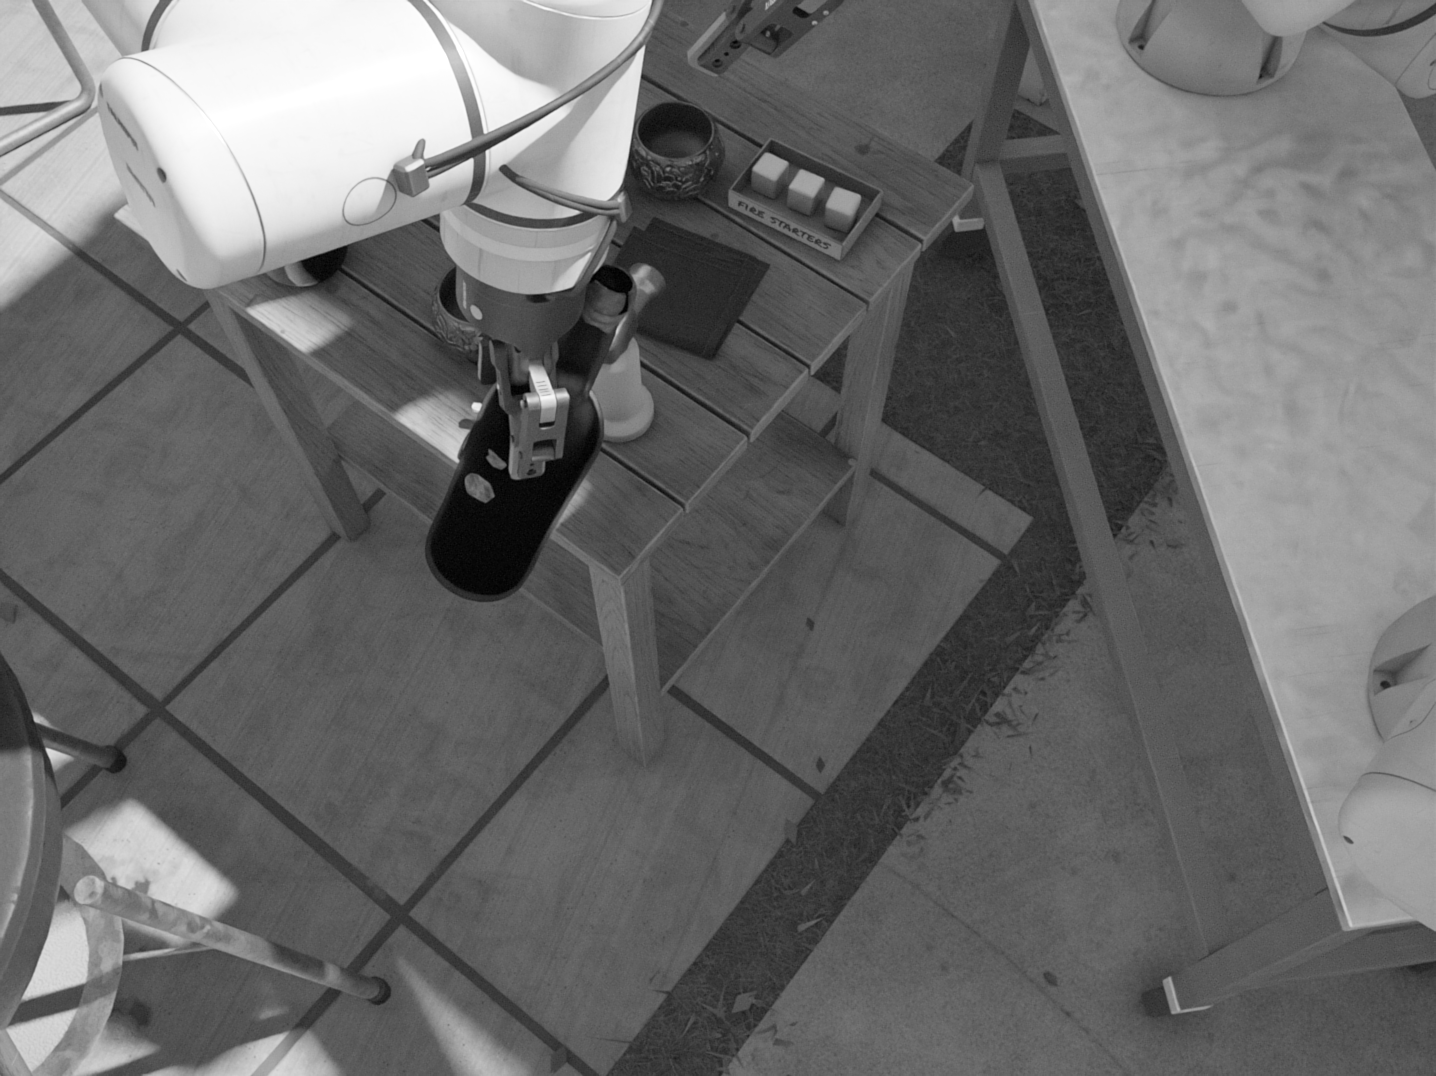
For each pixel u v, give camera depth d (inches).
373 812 64.55
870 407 61.17
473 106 24.16
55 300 77.65
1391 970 61.47
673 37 53.45
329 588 69.75
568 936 62.02
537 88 24.75
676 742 66.19
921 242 49.38
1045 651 68.33
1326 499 48.72
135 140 22.20
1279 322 52.16
